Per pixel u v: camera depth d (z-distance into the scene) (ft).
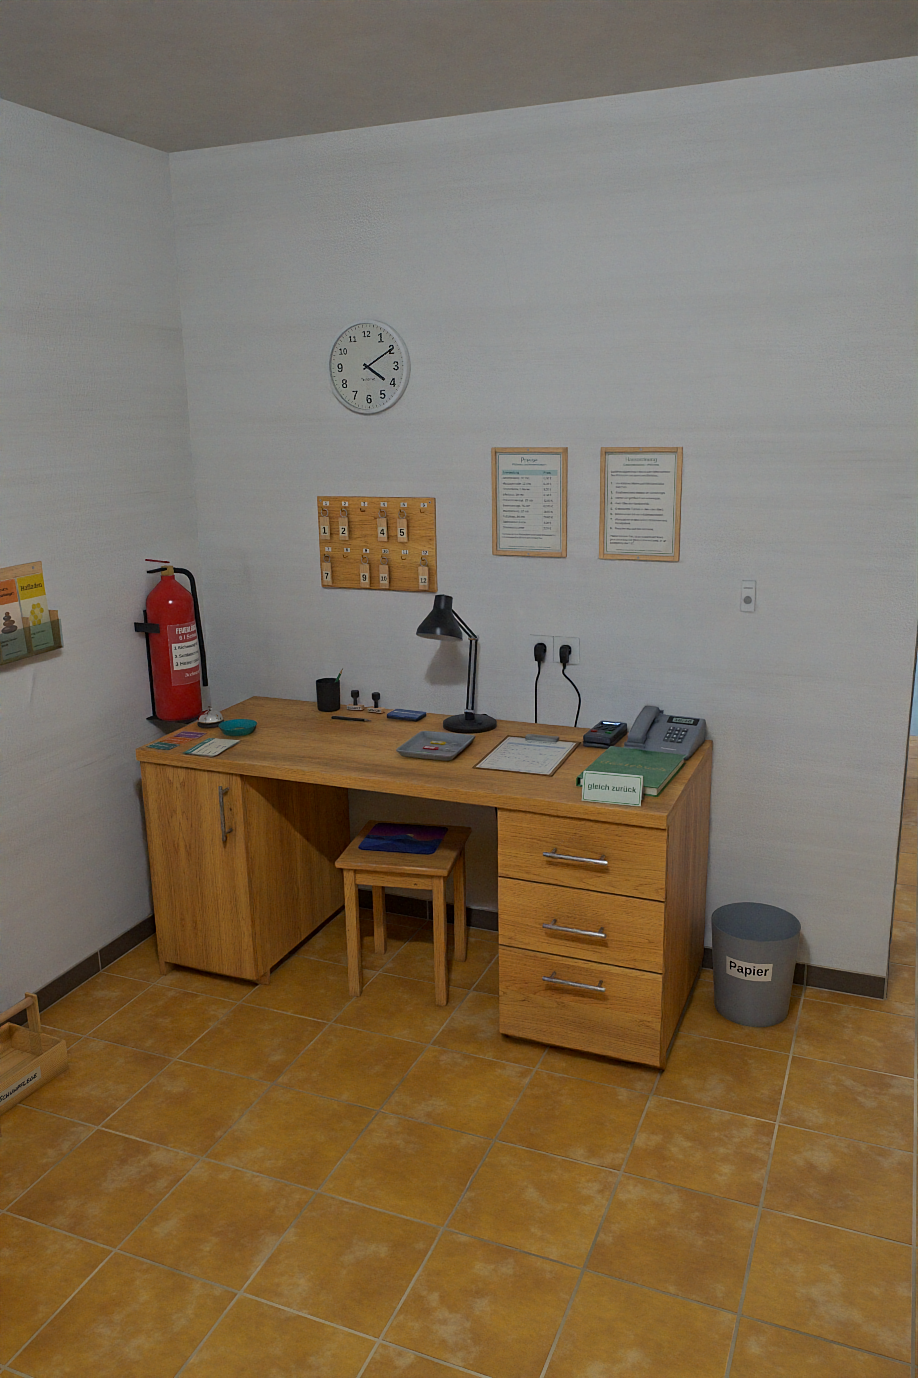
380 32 7.870
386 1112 9.040
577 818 9.033
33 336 9.876
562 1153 8.498
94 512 10.796
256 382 11.638
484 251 10.355
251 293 11.409
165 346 11.600
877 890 10.359
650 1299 7.096
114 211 10.717
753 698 10.380
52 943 10.734
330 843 12.068
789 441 9.704
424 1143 8.644
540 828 9.189
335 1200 8.040
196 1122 8.954
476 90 9.359
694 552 10.265
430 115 10.130
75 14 7.399
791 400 9.616
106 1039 10.168
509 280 10.328
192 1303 7.136
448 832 11.074
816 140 9.059
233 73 8.757
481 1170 8.326
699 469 10.065
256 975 10.851
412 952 11.682
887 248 9.047
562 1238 7.631
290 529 11.908
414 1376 6.566
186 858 10.797
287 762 10.143
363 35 7.926
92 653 10.932
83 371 10.499
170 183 11.463
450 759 10.066
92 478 10.731
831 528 9.742
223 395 11.832
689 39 8.152
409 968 11.349
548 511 10.710
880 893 10.355
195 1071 9.648
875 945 10.494
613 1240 7.603
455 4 7.351
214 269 11.510
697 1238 7.607
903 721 9.898
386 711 11.787
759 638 10.222
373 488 11.401
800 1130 8.711
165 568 11.394
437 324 10.706
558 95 9.558
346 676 12.080
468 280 10.481
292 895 11.378
